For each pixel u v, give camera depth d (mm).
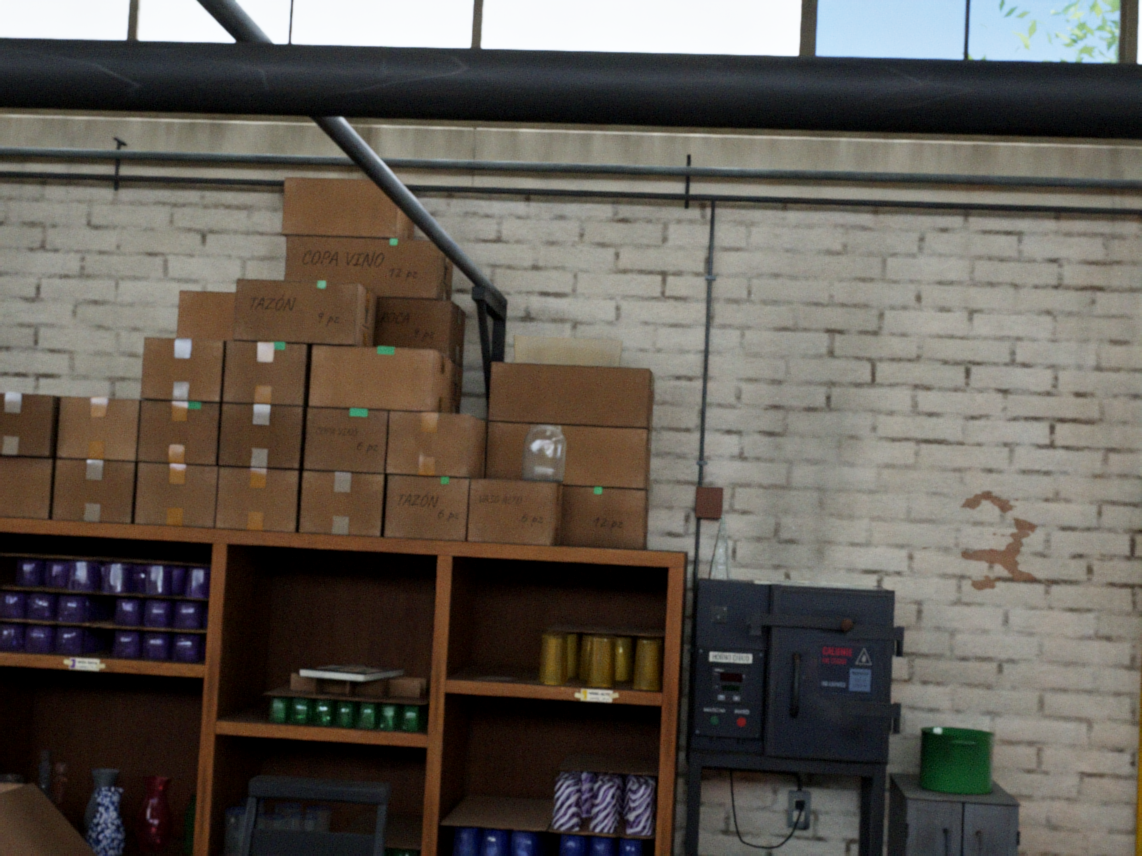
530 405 5044
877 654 4721
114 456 4853
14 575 5220
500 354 5330
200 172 5489
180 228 5493
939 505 5201
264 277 5451
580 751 5232
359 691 4916
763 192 5310
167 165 5501
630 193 5267
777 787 5201
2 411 4861
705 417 5272
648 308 5327
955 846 4647
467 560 5108
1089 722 5125
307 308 4823
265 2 5580
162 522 4831
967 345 5224
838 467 5242
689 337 5308
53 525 4856
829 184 5292
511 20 5497
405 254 5109
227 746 4945
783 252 5301
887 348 5247
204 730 4777
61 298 5517
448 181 5409
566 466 5022
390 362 4800
